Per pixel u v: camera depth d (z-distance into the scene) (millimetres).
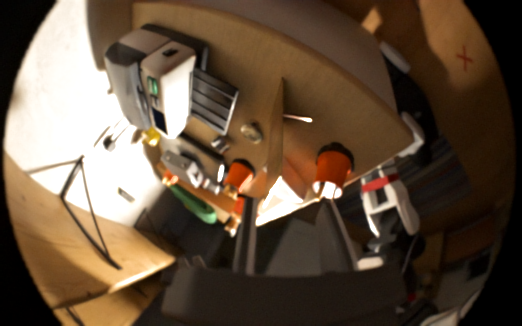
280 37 206
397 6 450
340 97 232
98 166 403
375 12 567
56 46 83
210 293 50
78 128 266
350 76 214
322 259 100
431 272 1065
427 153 710
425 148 708
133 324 1015
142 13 218
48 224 114
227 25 211
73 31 106
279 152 201
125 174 585
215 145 405
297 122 309
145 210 912
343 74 209
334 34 343
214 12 204
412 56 627
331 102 246
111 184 509
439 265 1121
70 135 244
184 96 279
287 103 286
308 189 463
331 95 237
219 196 795
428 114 685
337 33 357
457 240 1031
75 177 298
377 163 287
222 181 608
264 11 293
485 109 356
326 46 283
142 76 211
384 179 510
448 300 599
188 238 2632
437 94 667
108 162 451
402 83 676
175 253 1012
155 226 1237
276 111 271
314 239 3001
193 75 256
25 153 87
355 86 208
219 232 2801
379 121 226
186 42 229
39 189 138
